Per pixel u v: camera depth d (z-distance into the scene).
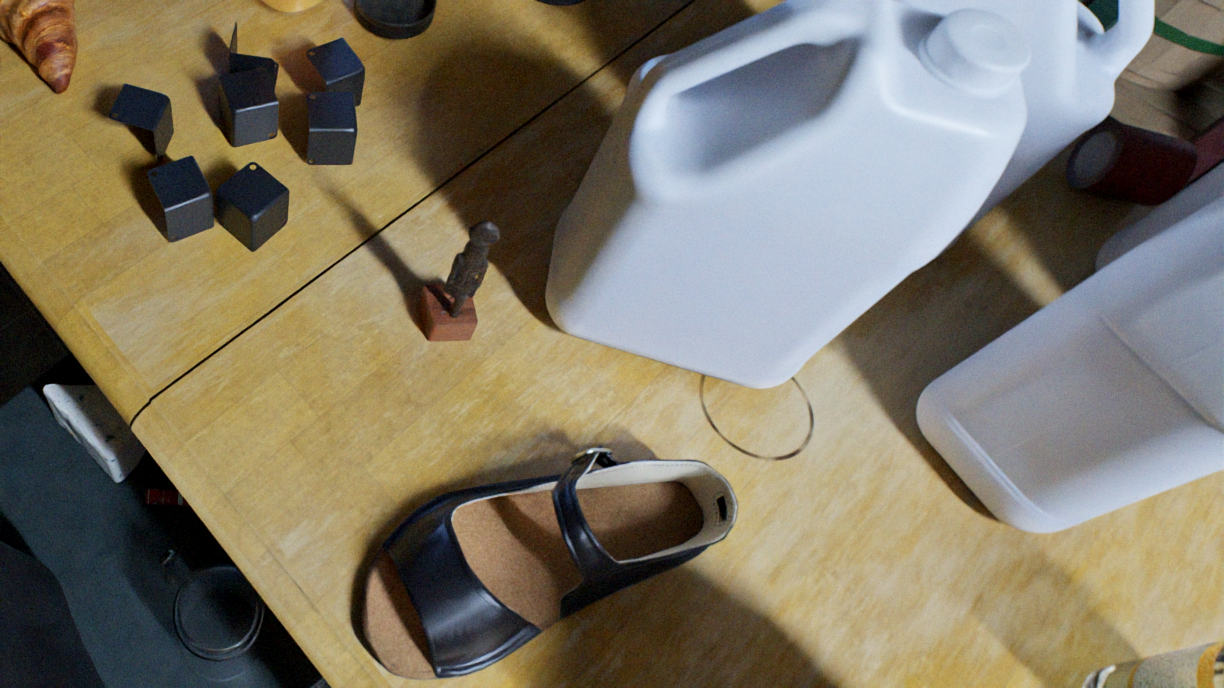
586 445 0.587
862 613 0.541
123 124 0.705
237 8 0.780
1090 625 0.545
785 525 0.567
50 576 0.708
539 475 0.574
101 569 0.826
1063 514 0.529
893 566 0.557
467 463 0.576
